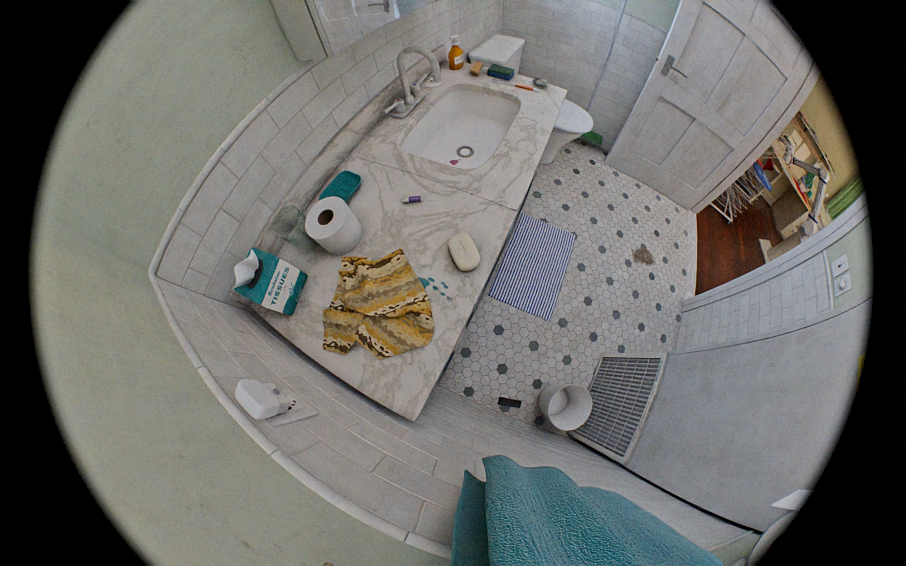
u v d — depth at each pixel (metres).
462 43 0.943
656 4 0.491
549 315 1.371
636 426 0.760
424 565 0.121
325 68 0.472
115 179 0.133
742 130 0.675
